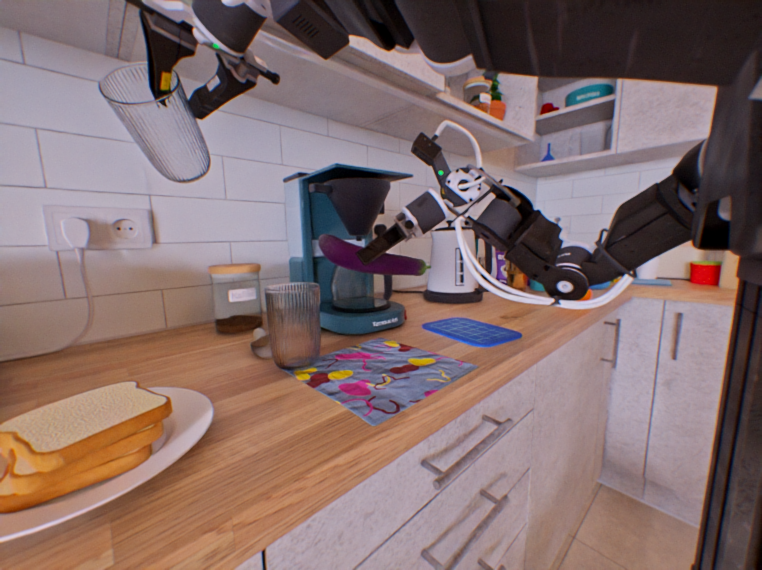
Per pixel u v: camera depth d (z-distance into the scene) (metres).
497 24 0.153
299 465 0.271
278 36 0.534
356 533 0.361
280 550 0.295
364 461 0.302
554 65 0.161
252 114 0.781
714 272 1.146
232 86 0.380
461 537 0.532
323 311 0.673
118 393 0.307
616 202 1.672
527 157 1.784
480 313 0.795
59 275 0.582
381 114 0.901
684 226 0.358
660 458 1.199
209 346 0.584
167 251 0.691
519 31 0.150
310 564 0.321
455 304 0.907
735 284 1.057
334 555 0.342
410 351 0.536
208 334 0.660
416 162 1.194
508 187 0.482
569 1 0.127
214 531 0.212
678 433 1.152
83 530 0.214
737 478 0.226
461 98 1.322
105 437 0.245
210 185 0.734
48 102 0.552
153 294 0.682
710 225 0.288
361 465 0.300
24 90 0.532
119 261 0.638
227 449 0.294
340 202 0.639
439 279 0.934
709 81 0.134
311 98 0.791
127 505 0.233
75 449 0.230
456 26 0.182
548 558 0.891
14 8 0.471
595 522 1.224
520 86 1.186
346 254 0.488
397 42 0.235
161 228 0.679
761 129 0.178
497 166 1.610
